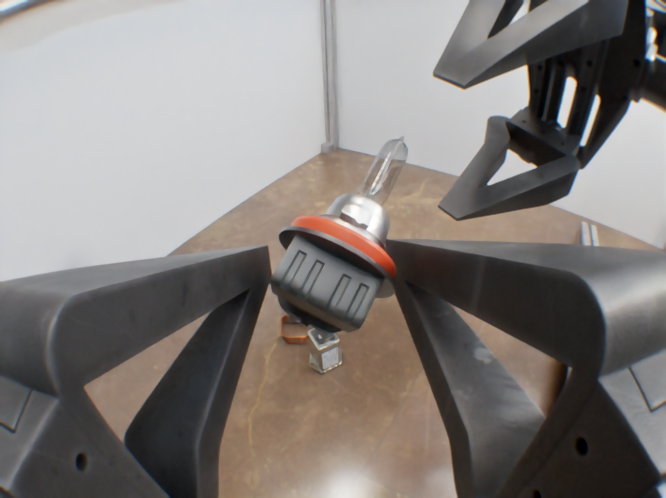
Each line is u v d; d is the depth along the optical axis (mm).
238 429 347
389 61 762
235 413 364
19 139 290
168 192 572
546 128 141
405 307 83
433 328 69
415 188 790
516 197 123
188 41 481
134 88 433
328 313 72
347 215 76
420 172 860
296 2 656
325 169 883
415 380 398
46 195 358
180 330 467
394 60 754
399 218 689
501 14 71
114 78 394
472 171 132
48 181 355
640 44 80
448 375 59
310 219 75
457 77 72
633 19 75
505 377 57
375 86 825
